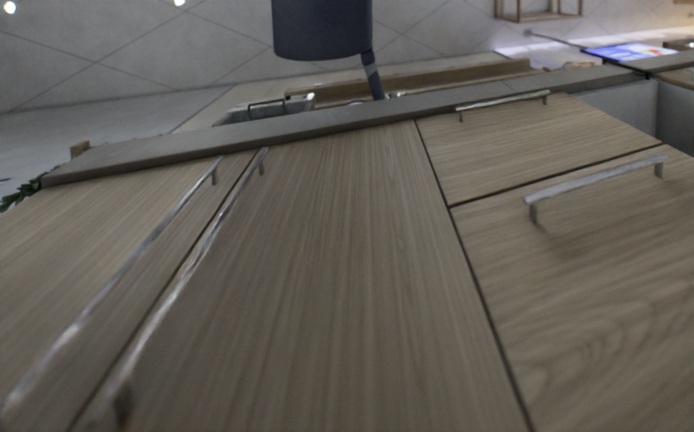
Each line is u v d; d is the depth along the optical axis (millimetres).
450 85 1386
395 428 154
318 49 473
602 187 326
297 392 169
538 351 183
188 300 224
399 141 444
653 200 303
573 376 171
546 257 246
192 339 198
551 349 184
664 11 3227
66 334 182
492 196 320
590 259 242
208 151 427
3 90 1616
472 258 248
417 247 261
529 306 209
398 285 228
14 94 1631
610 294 214
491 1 2535
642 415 154
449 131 468
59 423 161
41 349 196
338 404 164
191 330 203
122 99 1766
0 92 1613
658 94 692
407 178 356
